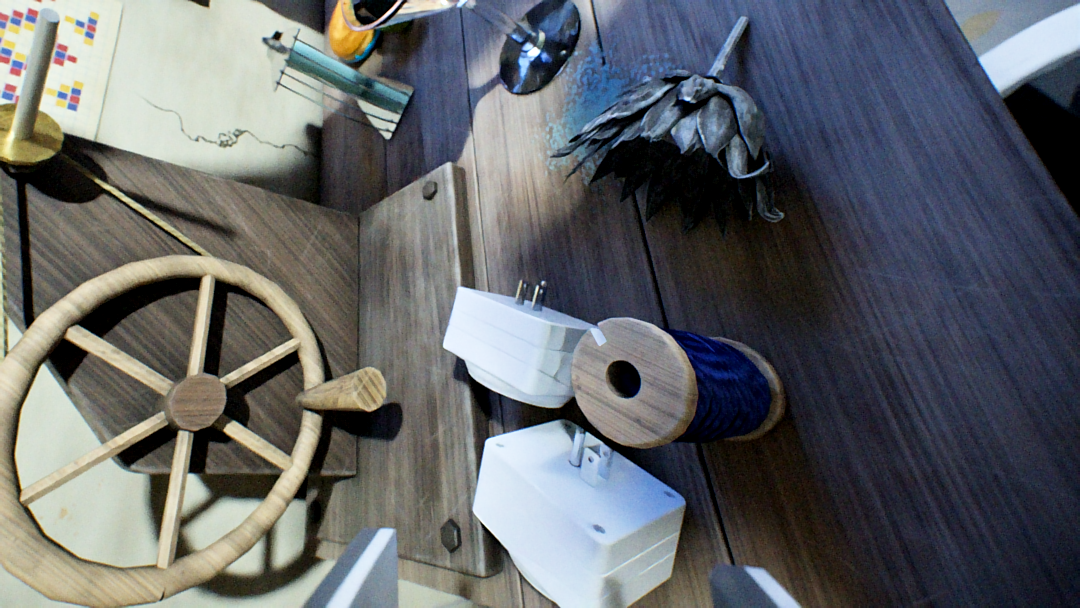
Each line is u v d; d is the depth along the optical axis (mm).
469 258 407
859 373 224
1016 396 195
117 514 435
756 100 277
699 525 256
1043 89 618
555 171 367
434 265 416
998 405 197
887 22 245
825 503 224
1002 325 200
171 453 350
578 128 359
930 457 206
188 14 634
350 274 495
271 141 652
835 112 250
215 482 488
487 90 446
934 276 215
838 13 259
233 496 494
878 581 210
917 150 227
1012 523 191
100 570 293
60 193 357
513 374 268
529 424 339
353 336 474
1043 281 196
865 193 235
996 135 212
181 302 384
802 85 263
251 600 480
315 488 479
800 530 228
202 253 388
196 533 467
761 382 227
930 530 203
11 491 280
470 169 440
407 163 519
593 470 248
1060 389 189
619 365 207
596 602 216
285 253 454
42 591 280
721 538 249
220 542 336
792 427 236
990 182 210
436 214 429
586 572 217
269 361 392
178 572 314
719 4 304
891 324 220
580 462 267
